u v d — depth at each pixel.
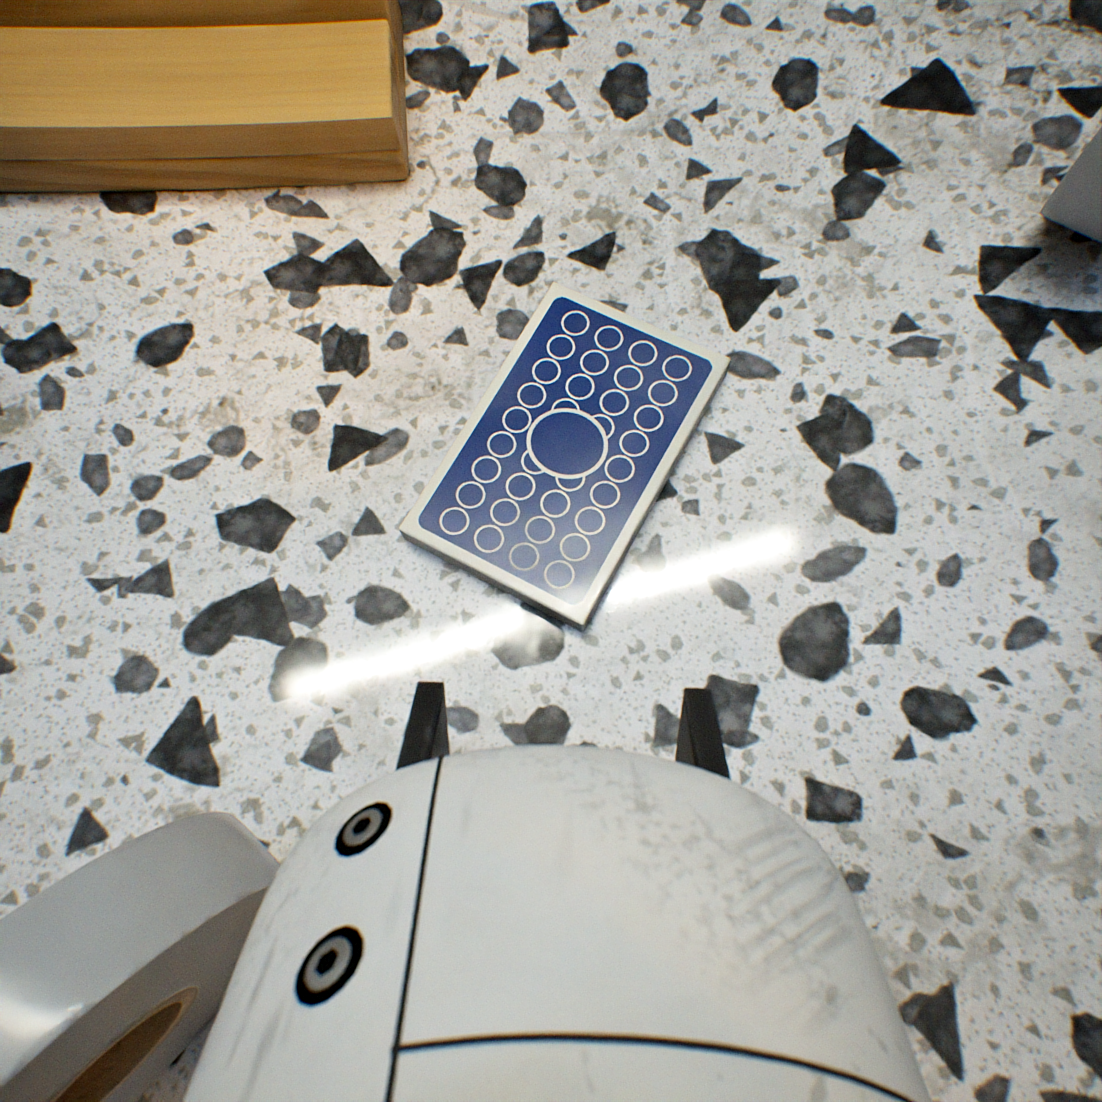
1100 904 0.185
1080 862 0.188
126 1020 0.140
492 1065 0.067
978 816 0.191
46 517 0.227
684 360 0.224
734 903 0.082
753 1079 0.069
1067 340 0.228
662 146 0.256
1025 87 0.253
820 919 0.087
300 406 0.235
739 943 0.079
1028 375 0.225
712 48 0.266
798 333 0.234
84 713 0.210
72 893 0.131
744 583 0.211
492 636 0.210
